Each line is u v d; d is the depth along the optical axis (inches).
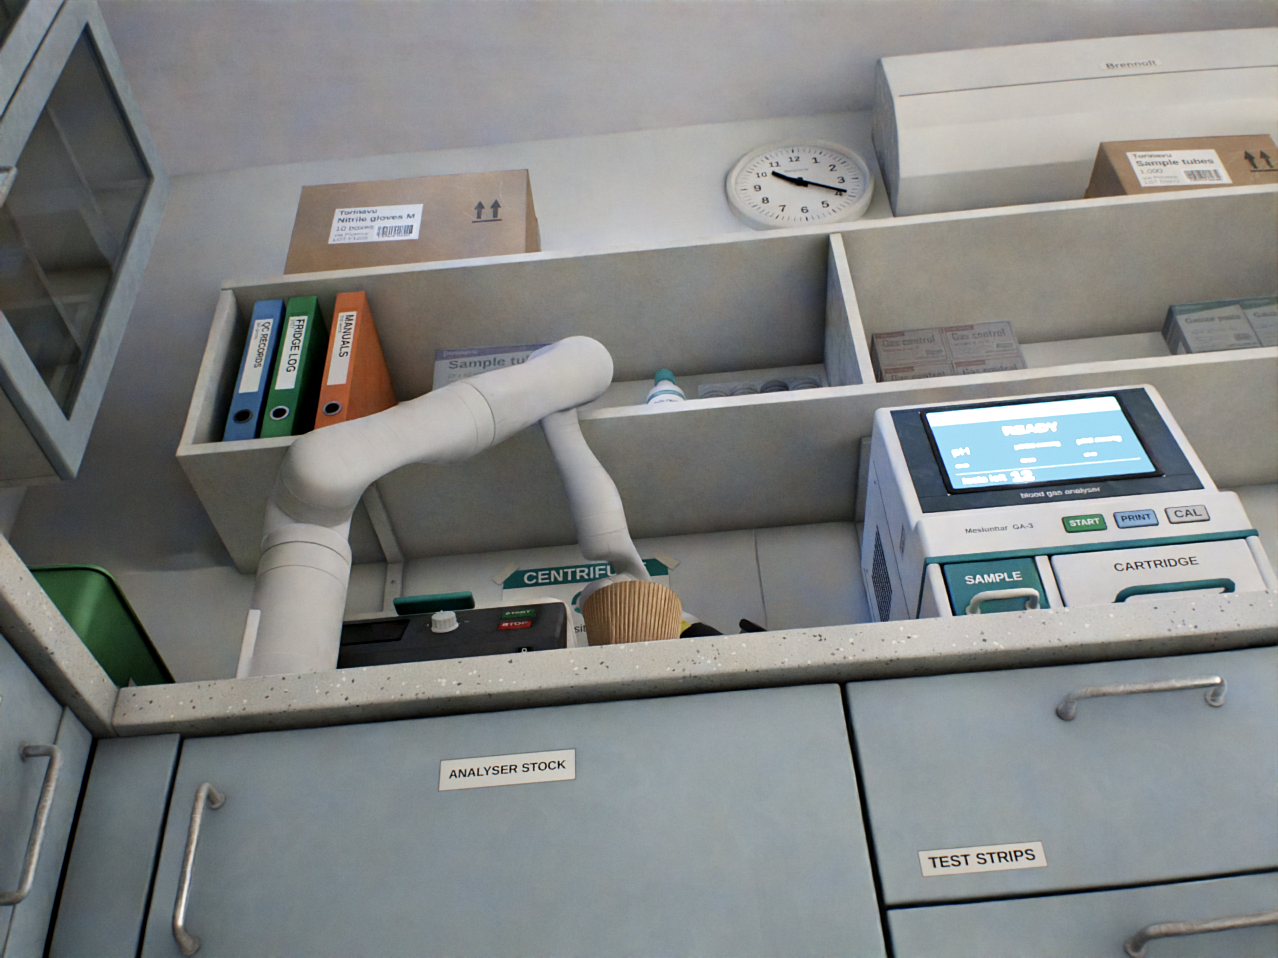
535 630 51.70
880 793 40.81
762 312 82.29
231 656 73.74
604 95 103.33
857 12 98.93
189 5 95.46
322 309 80.23
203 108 102.34
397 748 43.27
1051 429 59.14
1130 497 54.96
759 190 98.00
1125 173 80.10
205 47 98.24
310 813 41.93
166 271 98.47
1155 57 92.83
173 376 90.40
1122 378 68.40
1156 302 83.48
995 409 60.75
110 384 90.38
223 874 40.73
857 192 96.83
